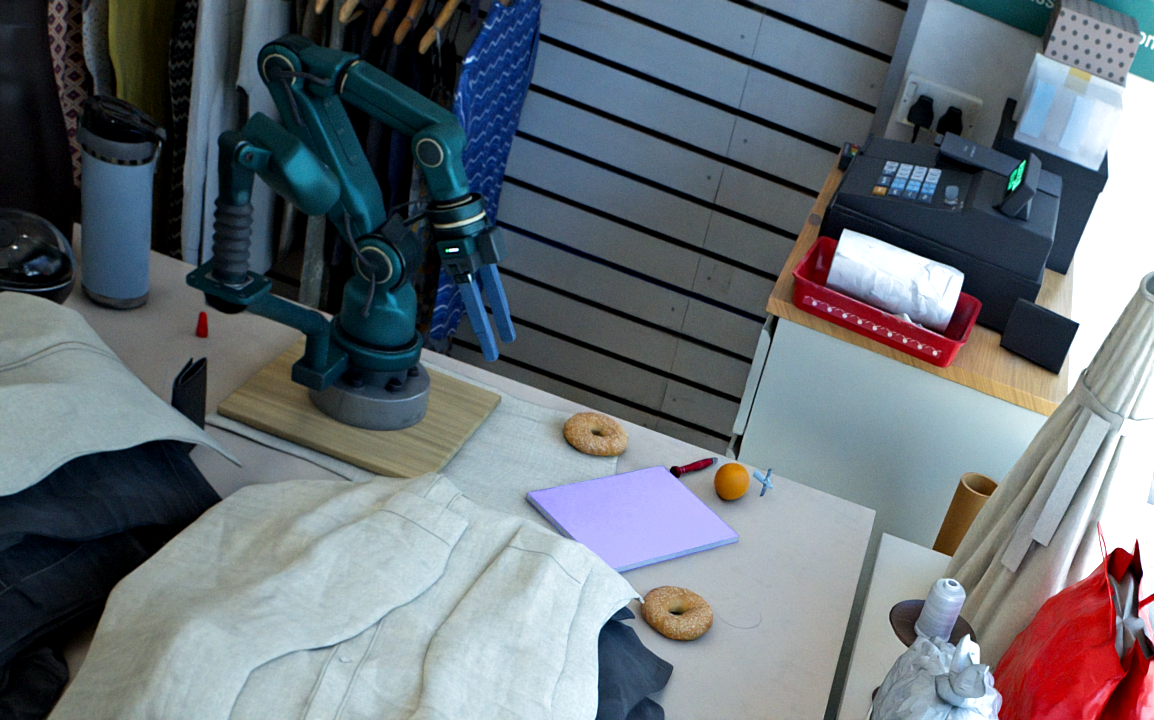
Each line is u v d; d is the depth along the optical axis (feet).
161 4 9.084
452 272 5.868
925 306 7.572
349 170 5.905
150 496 5.261
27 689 4.660
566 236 10.624
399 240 5.900
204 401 5.936
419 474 6.253
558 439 6.901
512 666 4.792
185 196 9.000
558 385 11.305
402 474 6.216
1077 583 6.064
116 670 4.317
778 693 6.023
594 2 9.742
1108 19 8.650
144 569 4.804
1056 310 8.590
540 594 5.131
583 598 5.267
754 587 6.526
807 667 6.216
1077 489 6.203
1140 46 9.104
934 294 7.546
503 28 8.861
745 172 10.222
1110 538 6.438
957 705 4.979
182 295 6.785
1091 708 5.420
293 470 6.083
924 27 9.187
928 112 9.284
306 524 5.025
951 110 9.263
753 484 7.170
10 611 4.636
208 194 9.118
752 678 6.041
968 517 7.484
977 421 7.742
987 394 7.650
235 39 8.754
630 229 10.543
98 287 6.438
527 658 4.854
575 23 9.784
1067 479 6.177
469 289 5.898
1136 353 5.958
